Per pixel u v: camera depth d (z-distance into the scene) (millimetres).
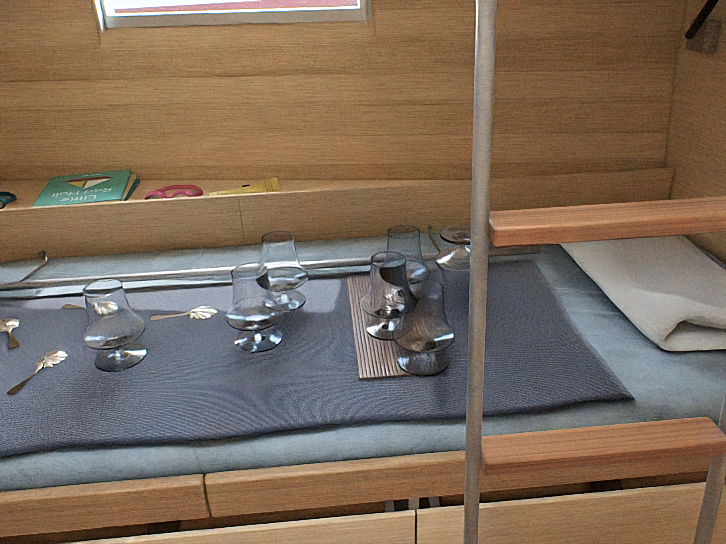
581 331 993
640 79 1369
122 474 804
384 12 1358
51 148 1554
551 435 692
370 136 1467
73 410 856
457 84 1409
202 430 807
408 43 1382
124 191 1416
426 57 1391
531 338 976
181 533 840
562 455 665
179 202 1315
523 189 1371
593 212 583
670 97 1379
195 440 788
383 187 1340
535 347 953
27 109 1528
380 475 812
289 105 1465
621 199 1404
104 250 1352
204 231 1352
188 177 1545
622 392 844
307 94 1448
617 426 701
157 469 806
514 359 928
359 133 1470
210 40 1422
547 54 1366
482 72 521
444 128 1444
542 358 927
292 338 998
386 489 826
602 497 871
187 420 828
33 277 1234
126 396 880
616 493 875
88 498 786
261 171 1521
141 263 1277
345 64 1414
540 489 898
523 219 574
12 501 778
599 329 998
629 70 1365
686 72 1317
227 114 1482
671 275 1124
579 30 1339
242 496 808
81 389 899
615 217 571
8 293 1179
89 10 1411
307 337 999
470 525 707
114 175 1506
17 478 793
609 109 1395
